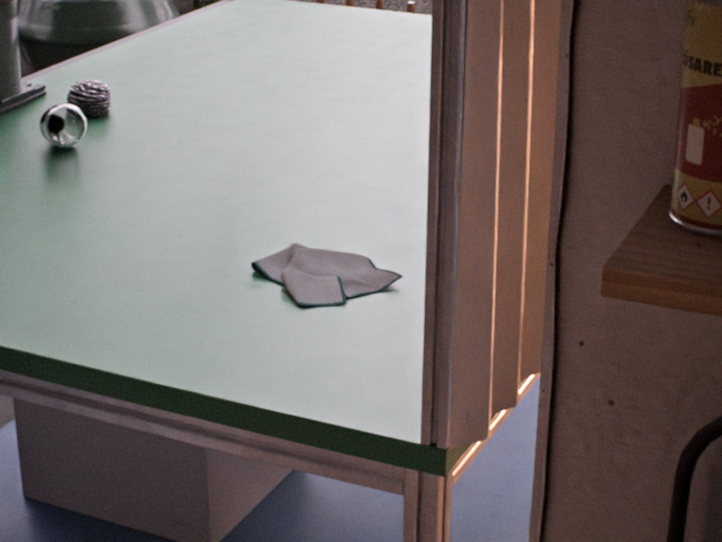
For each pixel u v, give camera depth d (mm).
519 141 1484
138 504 2524
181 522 2496
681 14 972
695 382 1058
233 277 1933
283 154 2420
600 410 1098
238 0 3556
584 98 1020
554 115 1568
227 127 2560
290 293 1867
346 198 2222
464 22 1351
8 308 1832
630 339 1069
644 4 980
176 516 2496
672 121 999
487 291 1467
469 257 1442
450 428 1501
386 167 2361
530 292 1624
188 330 1777
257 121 2595
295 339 1757
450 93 1372
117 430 2485
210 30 3254
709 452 1072
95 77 2877
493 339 1544
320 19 3361
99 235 2071
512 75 1449
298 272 1887
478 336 1480
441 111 1387
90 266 1964
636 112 1007
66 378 1701
